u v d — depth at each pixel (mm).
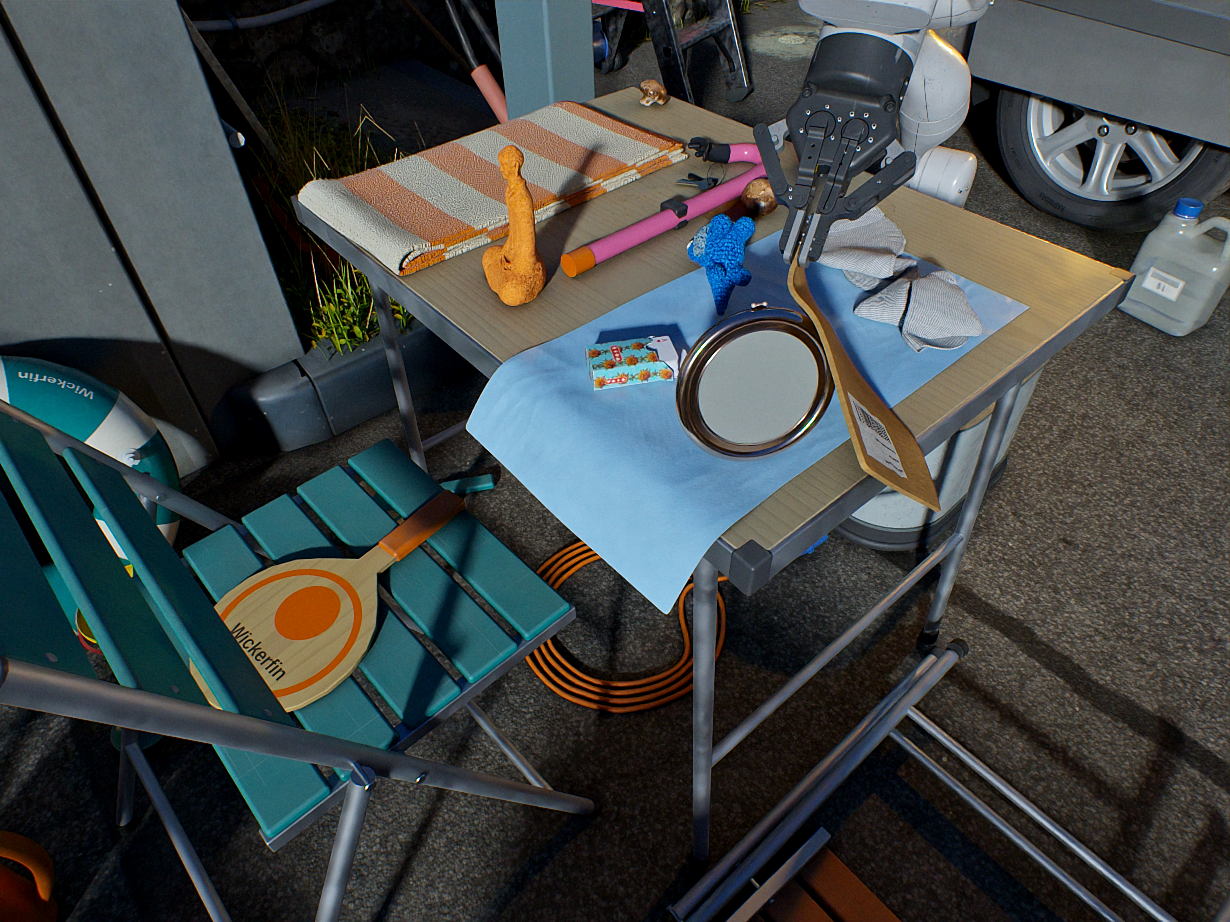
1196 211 1824
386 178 996
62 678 426
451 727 1230
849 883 1045
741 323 575
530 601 840
